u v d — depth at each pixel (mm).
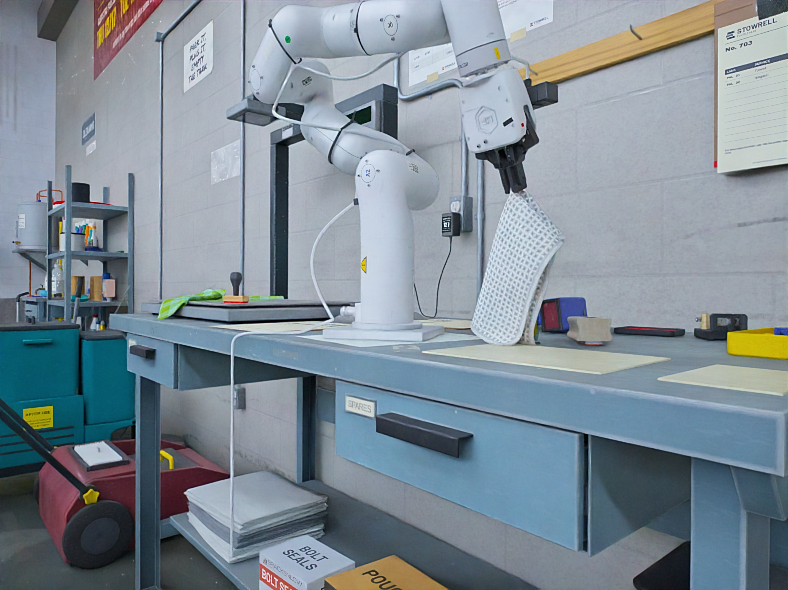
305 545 1384
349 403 785
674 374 546
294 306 1532
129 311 4067
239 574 1434
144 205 3906
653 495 603
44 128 6451
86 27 5306
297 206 2319
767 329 817
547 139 1394
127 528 1985
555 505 533
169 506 2127
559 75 1348
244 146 2700
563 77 1340
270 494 1687
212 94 2998
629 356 692
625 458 561
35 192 6397
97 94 4962
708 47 1109
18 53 6281
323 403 2124
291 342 897
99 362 2760
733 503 469
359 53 943
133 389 2875
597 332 836
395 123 1596
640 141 1214
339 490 2083
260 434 2567
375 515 1813
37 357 2608
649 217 1199
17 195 6284
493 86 773
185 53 3304
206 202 3057
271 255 2058
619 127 1250
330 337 928
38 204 5995
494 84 771
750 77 1023
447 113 1659
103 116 4795
